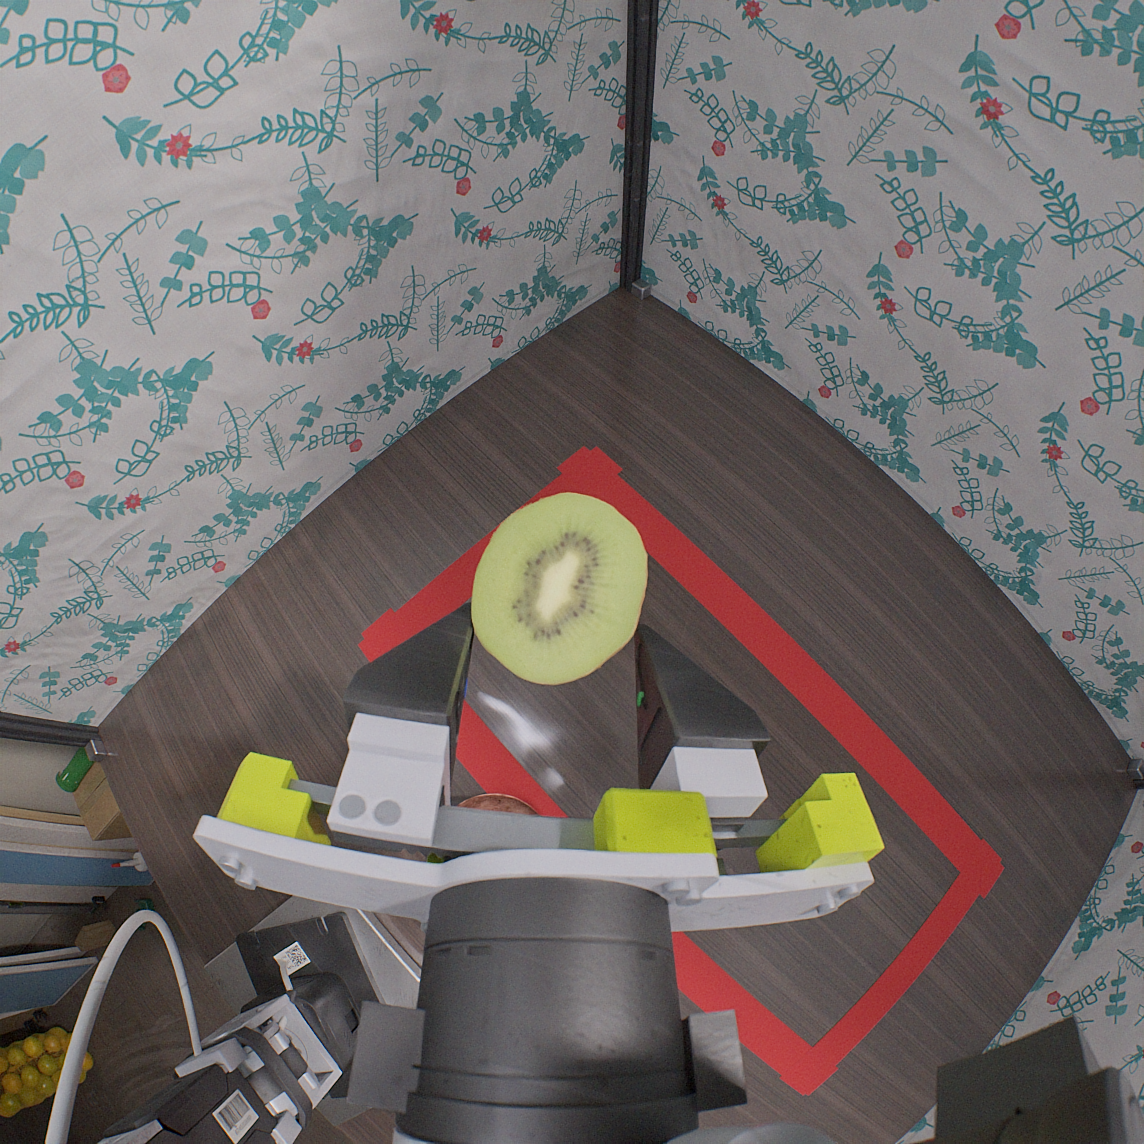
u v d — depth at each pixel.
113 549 0.332
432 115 0.270
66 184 0.143
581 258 0.503
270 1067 0.189
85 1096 0.691
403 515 0.493
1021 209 0.199
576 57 0.289
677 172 0.406
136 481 0.314
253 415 0.365
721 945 0.345
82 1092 0.696
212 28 0.134
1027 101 0.143
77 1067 0.058
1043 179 0.172
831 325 0.412
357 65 0.207
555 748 0.412
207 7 0.122
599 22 0.267
